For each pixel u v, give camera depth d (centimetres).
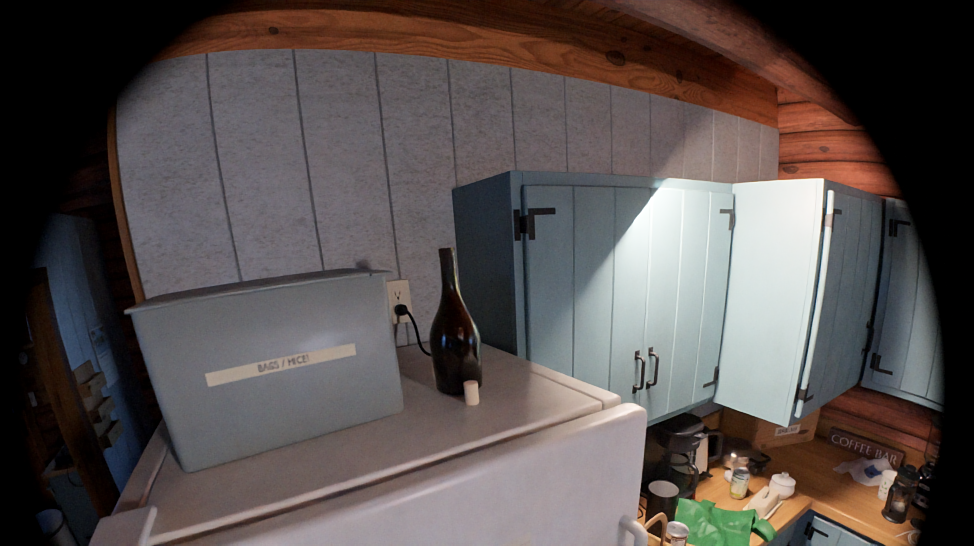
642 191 101.3
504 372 84.5
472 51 103.1
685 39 128.4
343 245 102.4
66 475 215.6
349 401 62.3
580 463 59.1
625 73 127.3
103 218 260.0
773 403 126.4
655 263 110.6
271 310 53.0
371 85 93.8
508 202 88.5
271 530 41.3
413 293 114.7
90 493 205.2
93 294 239.8
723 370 140.7
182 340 48.1
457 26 99.1
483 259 104.2
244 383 53.6
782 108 171.0
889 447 157.7
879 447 160.9
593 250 99.1
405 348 110.0
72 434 192.9
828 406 189.3
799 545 158.6
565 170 126.3
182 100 76.2
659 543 126.0
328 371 59.3
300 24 82.7
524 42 108.7
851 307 122.2
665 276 114.0
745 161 167.6
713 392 143.0
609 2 75.6
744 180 170.5
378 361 63.0
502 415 64.2
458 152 109.1
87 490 204.0
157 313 45.8
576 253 97.0
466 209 106.1
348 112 93.4
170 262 85.1
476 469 50.9
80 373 201.8
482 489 51.6
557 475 57.5
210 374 50.9
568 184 92.9
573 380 77.0
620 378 116.8
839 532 140.3
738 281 128.1
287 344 55.3
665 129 140.9
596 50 119.9
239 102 82.0
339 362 59.8
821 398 127.6
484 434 58.4
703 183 114.4
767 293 120.4
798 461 172.9
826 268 105.1
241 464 54.7
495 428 60.0
